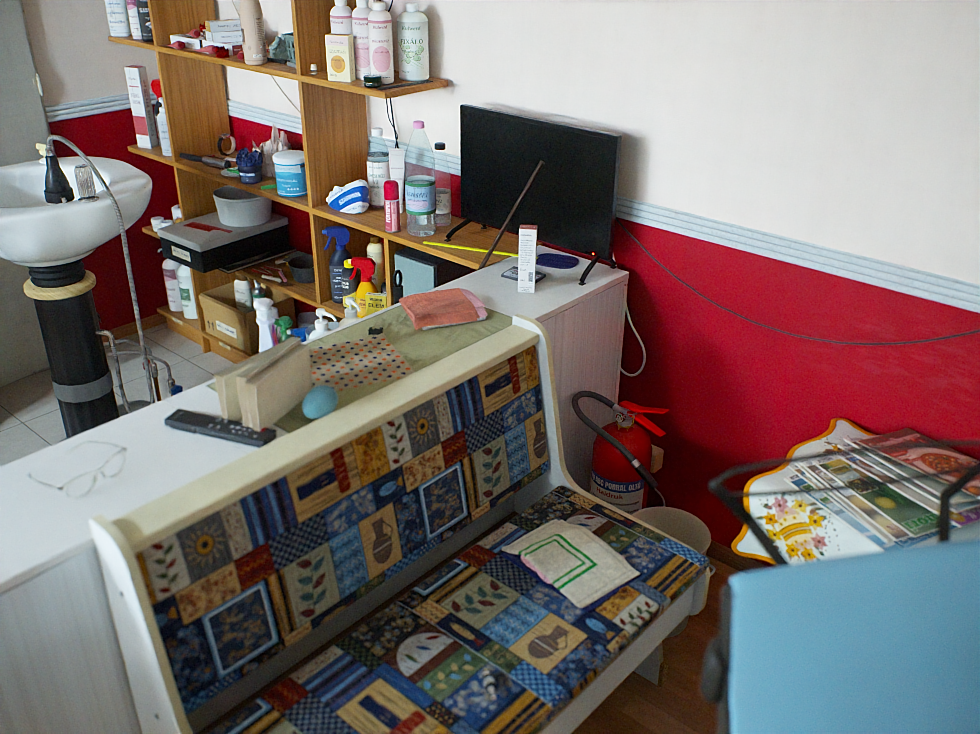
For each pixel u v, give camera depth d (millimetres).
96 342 2810
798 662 1084
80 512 1488
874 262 2005
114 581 1434
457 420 1894
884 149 1918
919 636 1103
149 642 1423
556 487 2153
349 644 1697
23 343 3480
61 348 2750
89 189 2444
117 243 3714
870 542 1785
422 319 2110
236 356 3616
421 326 2095
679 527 2361
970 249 1874
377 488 1754
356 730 1521
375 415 1724
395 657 1664
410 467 1812
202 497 1491
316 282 3015
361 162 2981
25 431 3190
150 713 1555
